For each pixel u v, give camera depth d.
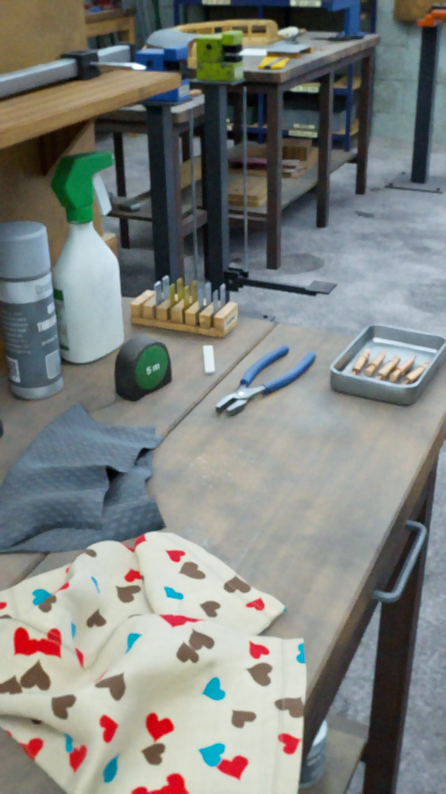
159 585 0.731
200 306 1.212
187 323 1.219
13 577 0.775
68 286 1.090
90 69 1.089
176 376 1.111
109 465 0.843
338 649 0.717
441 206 4.758
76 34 1.133
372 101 6.204
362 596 0.766
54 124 0.901
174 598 0.722
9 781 0.587
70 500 0.821
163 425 1.004
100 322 1.134
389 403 1.040
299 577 0.768
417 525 0.978
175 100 2.581
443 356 1.117
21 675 0.644
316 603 0.739
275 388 1.067
